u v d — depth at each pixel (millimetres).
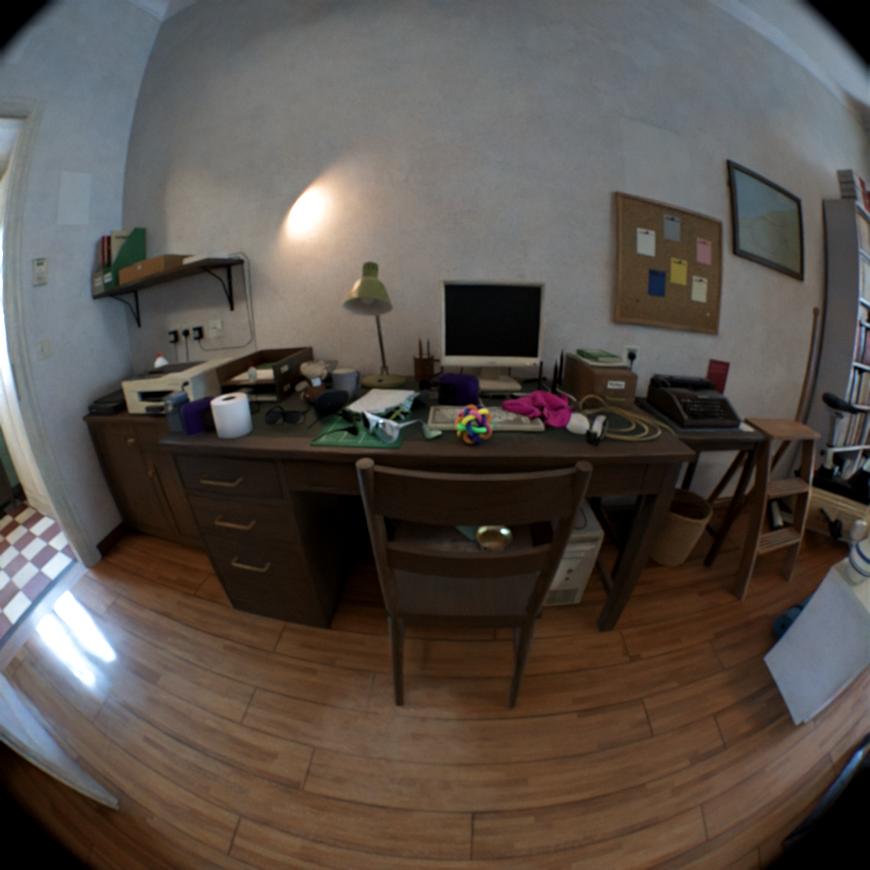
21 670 394
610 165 1040
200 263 1064
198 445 810
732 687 610
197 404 847
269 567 981
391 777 582
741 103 721
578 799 457
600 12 677
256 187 1174
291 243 1267
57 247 835
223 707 709
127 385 1080
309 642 1018
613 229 1145
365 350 1416
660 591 1124
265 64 916
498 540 839
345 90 995
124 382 1077
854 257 682
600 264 1206
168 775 408
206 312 1394
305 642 1015
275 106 1020
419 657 985
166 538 1360
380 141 1090
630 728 628
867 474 772
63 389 1031
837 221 723
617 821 350
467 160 1103
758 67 528
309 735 684
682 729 556
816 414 1202
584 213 1137
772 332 1178
